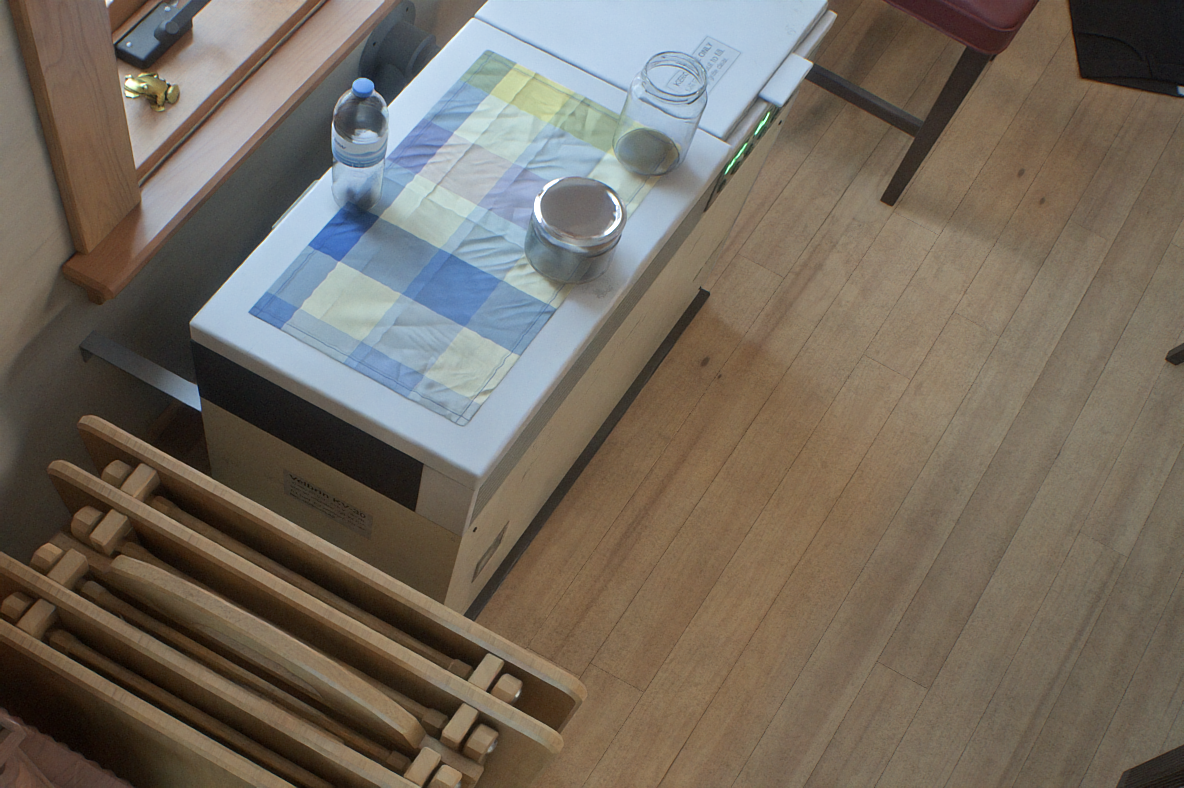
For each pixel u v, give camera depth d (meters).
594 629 1.972
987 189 2.324
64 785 1.123
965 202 2.308
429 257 1.376
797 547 2.052
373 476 1.423
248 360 1.329
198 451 1.994
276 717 1.127
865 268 2.237
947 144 2.347
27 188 1.243
